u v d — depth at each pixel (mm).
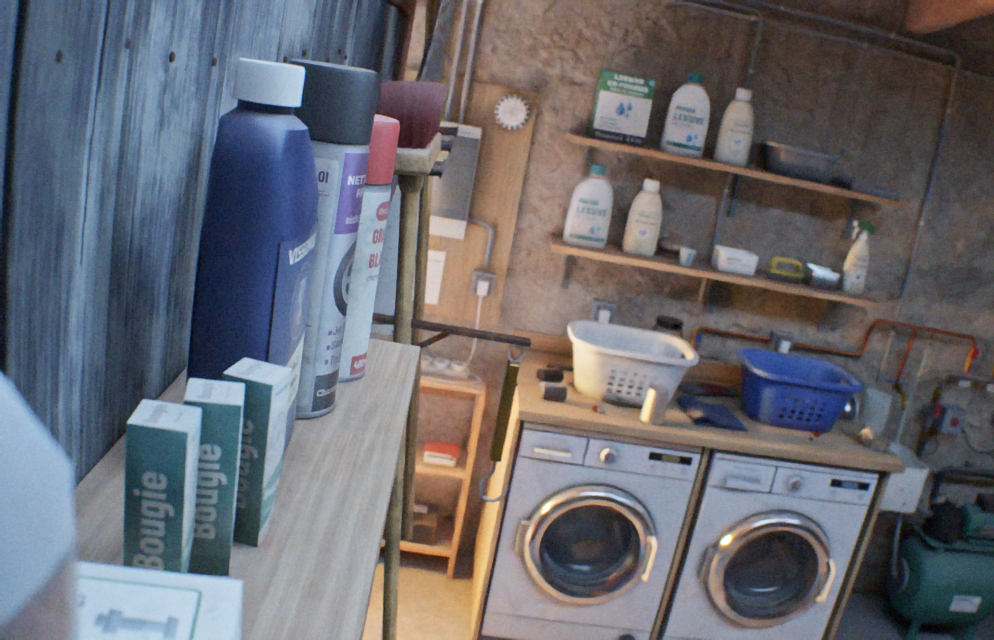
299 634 383
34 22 334
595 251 3148
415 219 1199
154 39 478
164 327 596
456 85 3196
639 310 3451
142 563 369
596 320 3397
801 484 2922
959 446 3624
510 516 2977
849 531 3002
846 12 3170
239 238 453
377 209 664
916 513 3703
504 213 3317
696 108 3087
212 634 280
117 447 516
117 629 271
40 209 374
